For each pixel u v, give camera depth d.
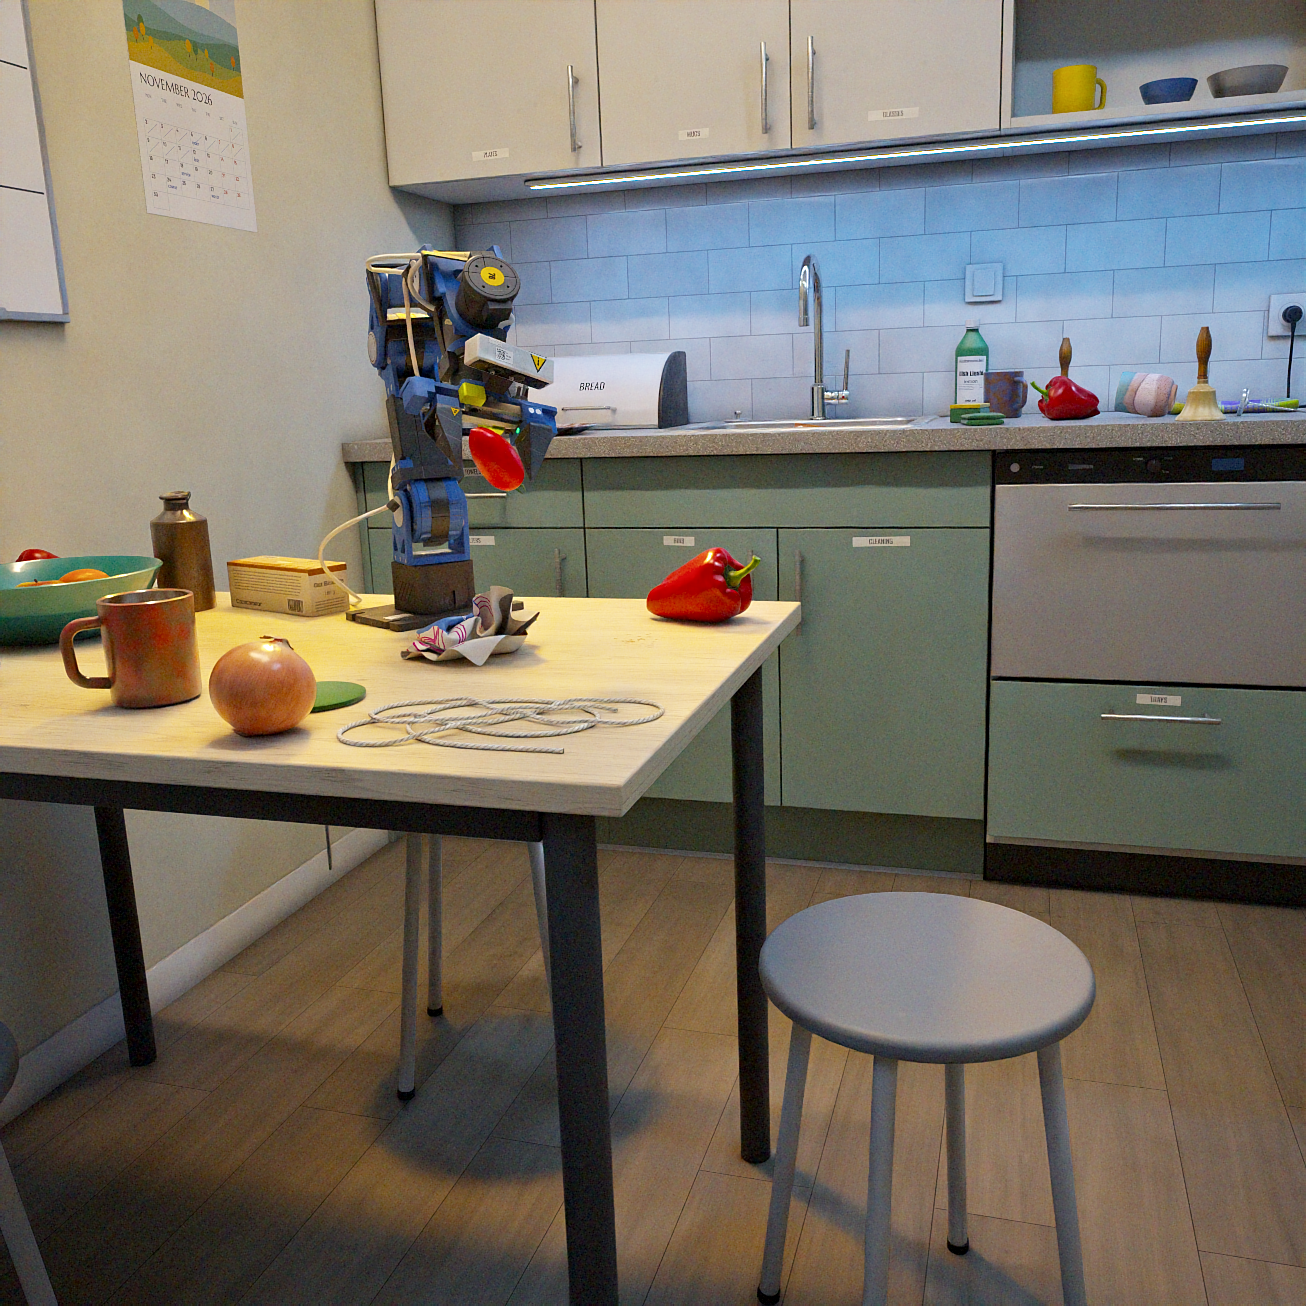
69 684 1.181
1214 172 2.501
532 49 2.536
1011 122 2.301
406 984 1.736
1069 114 2.269
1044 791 2.302
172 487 2.042
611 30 2.481
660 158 2.507
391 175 2.687
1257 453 2.069
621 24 2.473
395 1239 1.468
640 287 2.903
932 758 2.355
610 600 1.532
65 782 1.021
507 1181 1.568
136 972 1.846
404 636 1.354
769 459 2.324
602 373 2.733
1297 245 2.485
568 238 2.929
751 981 1.530
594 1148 0.936
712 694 1.062
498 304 1.163
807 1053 1.259
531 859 1.714
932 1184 1.532
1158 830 2.255
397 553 1.455
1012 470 2.189
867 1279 1.102
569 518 2.470
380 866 2.631
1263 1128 1.619
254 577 1.548
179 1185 1.585
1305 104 2.189
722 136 2.461
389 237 2.707
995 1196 1.505
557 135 2.560
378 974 2.141
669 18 2.443
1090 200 2.579
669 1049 1.865
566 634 1.331
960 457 2.219
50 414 1.783
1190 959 2.086
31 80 1.714
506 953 2.203
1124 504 2.111
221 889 2.199
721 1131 1.656
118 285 1.908
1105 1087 1.724
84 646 1.365
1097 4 2.477
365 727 0.989
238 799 0.971
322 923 2.357
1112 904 2.311
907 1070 1.785
